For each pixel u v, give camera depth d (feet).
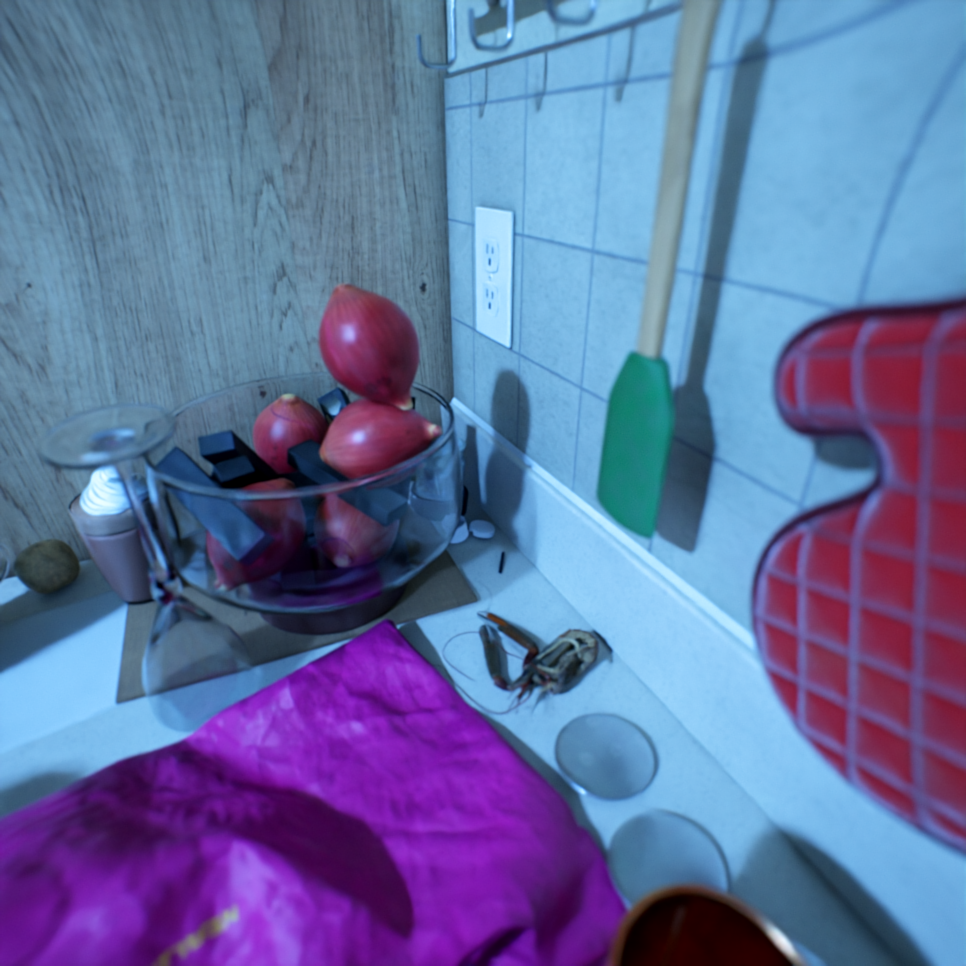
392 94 1.803
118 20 1.497
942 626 0.637
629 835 1.145
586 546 1.599
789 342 0.771
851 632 0.740
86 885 0.875
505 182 1.631
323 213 1.871
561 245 1.461
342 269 1.972
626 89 1.144
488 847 1.059
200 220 1.728
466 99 1.719
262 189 1.764
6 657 1.584
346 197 1.879
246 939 0.914
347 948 0.907
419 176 1.949
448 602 1.755
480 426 2.122
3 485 1.803
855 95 0.789
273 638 1.630
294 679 1.409
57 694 1.470
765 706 1.132
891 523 0.665
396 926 0.962
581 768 1.276
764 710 1.136
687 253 1.106
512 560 1.960
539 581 1.864
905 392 0.619
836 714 0.785
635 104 1.133
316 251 1.912
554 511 1.718
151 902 0.879
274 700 1.366
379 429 1.400
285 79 1.665
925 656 0.660
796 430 0.789
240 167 1.713
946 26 0.722
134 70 1.531
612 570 1.510
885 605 0.691
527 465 1.852
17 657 1.582
